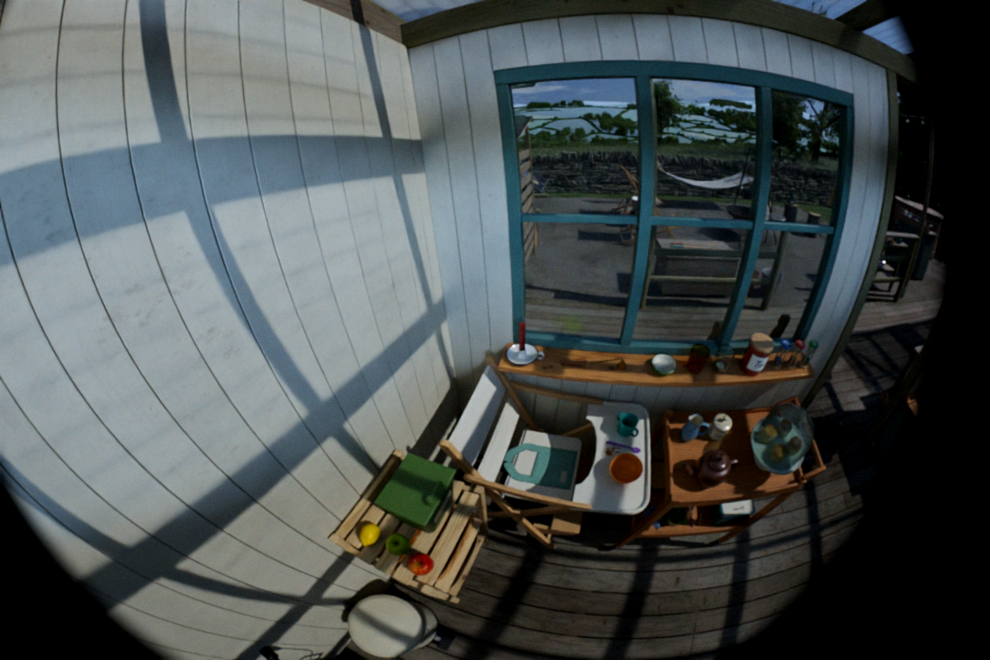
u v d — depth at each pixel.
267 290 0.488
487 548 0.936
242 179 0.433
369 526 0.578
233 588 0.222
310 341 0.580
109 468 0.148
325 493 0.556
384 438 0.809
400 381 0.899
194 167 0.347
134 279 0.261
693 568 0.445
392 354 0.860
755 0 0.325
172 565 0.146
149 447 0.226
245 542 0.312
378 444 0.779
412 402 0.966
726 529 0.424
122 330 0.235
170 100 0.289
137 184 0.262
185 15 0.267
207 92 0.344
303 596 0.367
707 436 0.667
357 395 0.709
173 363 0.305
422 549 0.537
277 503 0.422
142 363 0.256
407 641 0.341
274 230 0.502
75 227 0.178
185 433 0.294
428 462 0.695
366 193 0.743
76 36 0.113
